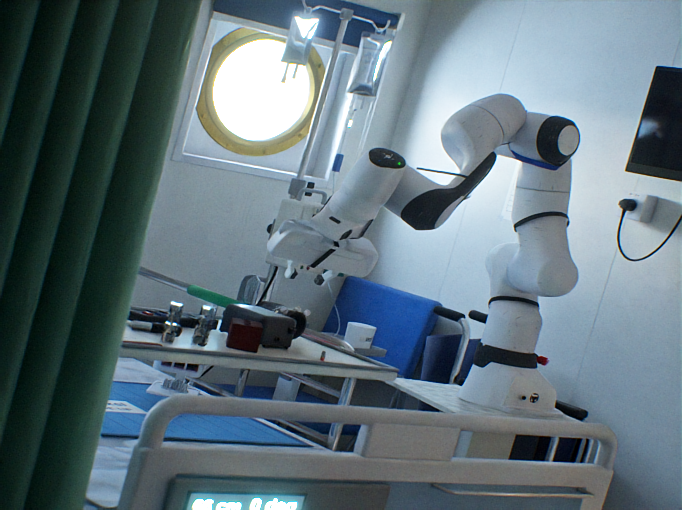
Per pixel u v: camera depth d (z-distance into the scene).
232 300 3.514
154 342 2.421
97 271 1.888
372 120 4.797
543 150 2.929
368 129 4.725
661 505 3.812
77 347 1.899
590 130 4.206
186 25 1.815
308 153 3.911
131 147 1.869
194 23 1.823
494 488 2.410
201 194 4.501
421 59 4.814
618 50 4.172
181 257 4.515
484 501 2.404
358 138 4.783
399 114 4.853
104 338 1.860
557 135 2.912
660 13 4.075
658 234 3.961
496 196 4.453
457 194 2.717
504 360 3.071
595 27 4.252
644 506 3.853
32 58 1.811
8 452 1.885
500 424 2.386
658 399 3.874
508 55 4.508
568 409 3.914
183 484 2.043
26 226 1.848
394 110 4.838
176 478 2.040
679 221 3.828
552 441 3.781
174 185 4.440
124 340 2.383
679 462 3.791
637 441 3.905
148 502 2.034
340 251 2.739
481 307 4.427
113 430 2.831
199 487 2.059
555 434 2.469
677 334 3.861
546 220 3.037
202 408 2.050
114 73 1.830
